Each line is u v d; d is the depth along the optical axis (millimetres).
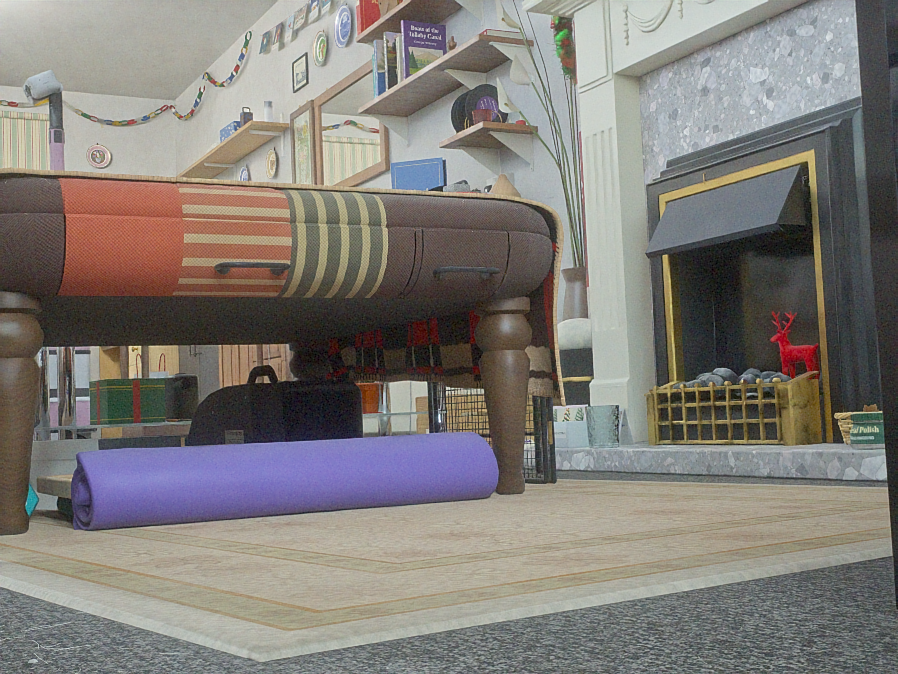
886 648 640
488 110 4242
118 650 732
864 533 1128
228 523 1564
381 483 1698
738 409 2427
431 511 1614
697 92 2866
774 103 2637
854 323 2274
